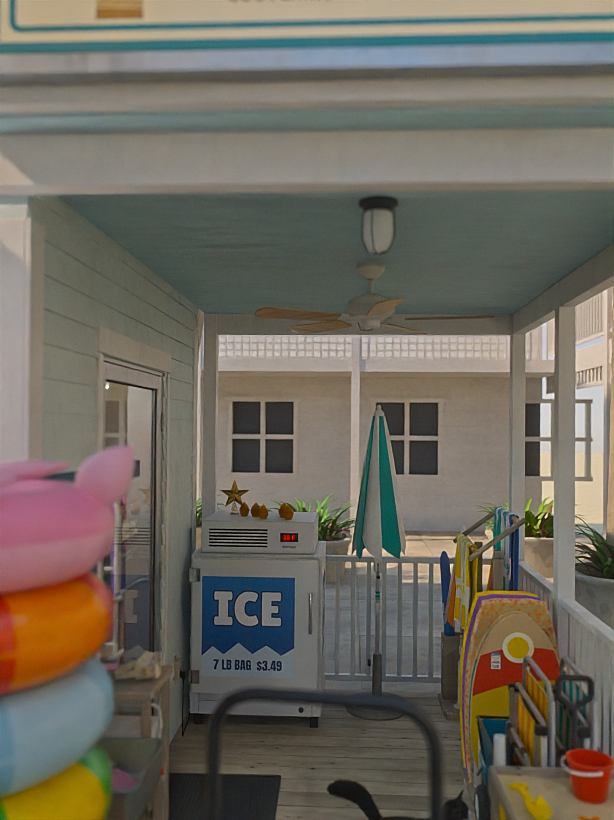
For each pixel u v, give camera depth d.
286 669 4.553
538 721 3.246
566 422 4.026
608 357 10.196
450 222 2.923
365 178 2.023
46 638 1.612
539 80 1.841
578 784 2.579
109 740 2.671
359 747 4.360
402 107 1.908
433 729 1.554
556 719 3.429
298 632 4.552
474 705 3.762
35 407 2.445
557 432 4.044
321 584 4.606
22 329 2.398
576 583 7.070
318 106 1.907
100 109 1.936
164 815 2.976
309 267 3.765
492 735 3.570
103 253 3.141
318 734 4.534
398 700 1.573
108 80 1.879
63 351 2.718
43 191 2.124
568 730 3.225
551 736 3.015
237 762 4.146
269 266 3.749
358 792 3.024
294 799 3.739
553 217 2.842
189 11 1.870
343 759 4.195
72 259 2.799
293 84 1.874
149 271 3.835
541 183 2.019
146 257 3.573
